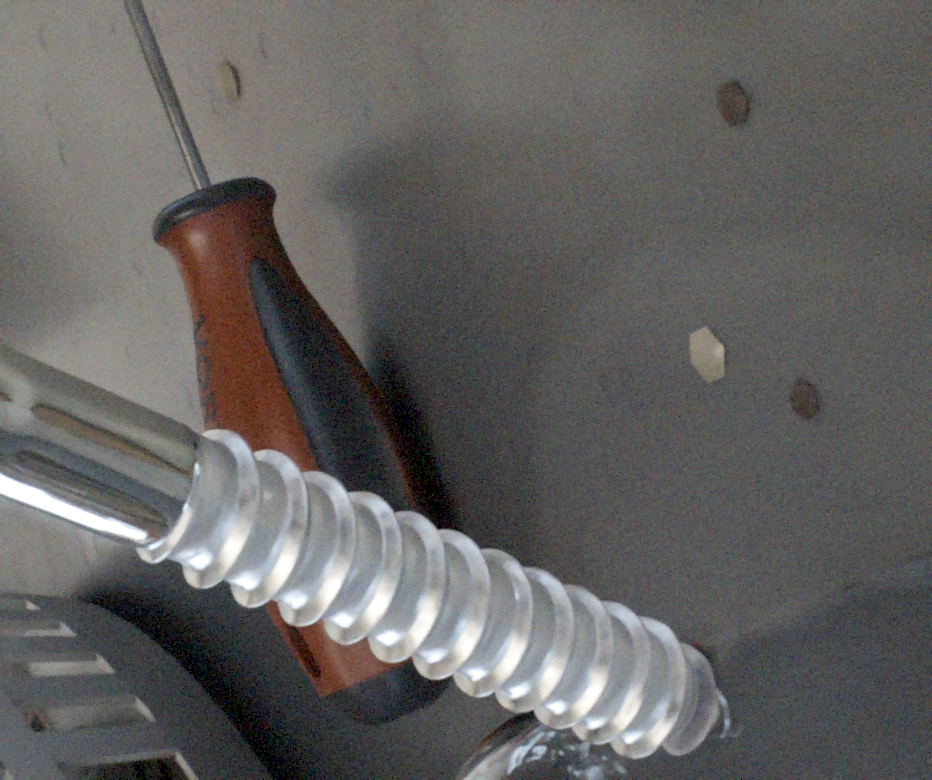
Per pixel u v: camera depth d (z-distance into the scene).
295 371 0.330
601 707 0.139
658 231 0.281
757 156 0.263
